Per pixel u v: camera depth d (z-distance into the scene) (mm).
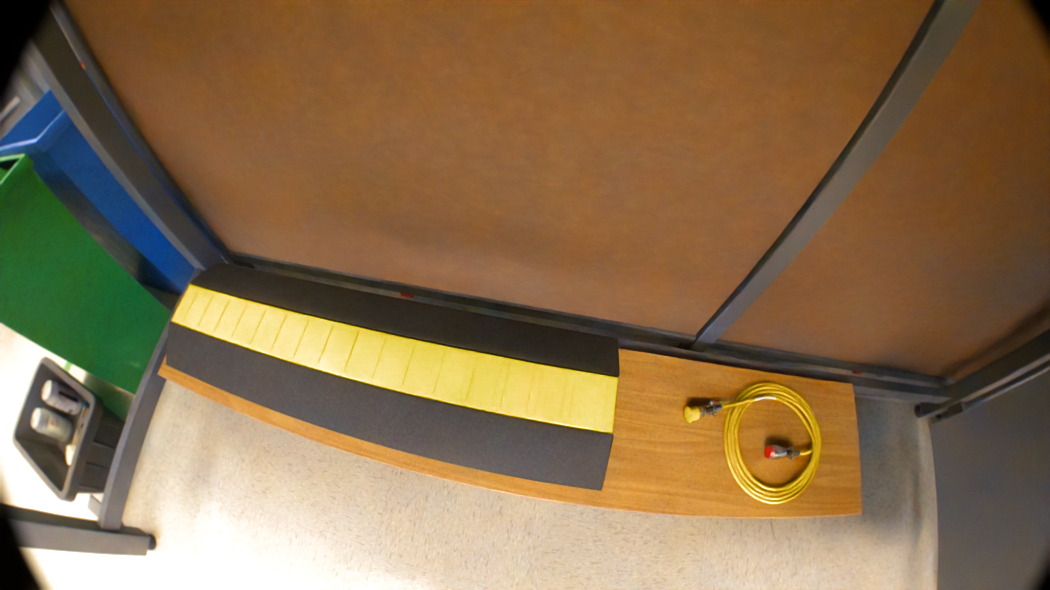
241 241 709
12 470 449
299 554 570
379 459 540
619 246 544
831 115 301
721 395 623
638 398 615
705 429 593
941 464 376
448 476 538
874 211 379
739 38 269
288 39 318
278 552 565
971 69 192
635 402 612
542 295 693
